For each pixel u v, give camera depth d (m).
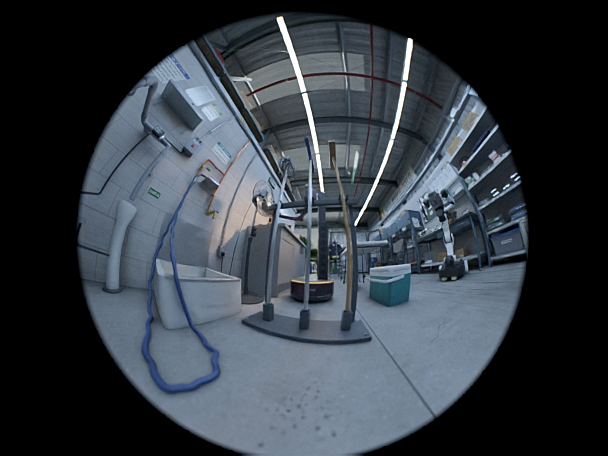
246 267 0.966
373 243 1.341
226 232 1.079
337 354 0.234
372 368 0.111
